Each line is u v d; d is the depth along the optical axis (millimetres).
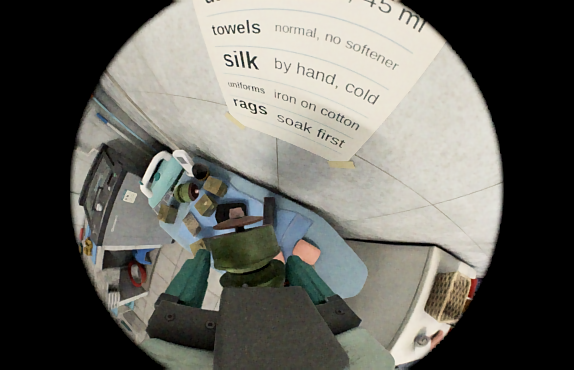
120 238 510
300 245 447
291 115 162
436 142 86
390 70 63
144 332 656
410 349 153
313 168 266
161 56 107
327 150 194
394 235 398
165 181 483
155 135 794
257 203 508
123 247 628
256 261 110
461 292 163
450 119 59
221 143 358
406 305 249
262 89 139
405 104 80
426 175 127
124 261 903
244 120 213
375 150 148
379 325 285
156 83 177
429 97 60
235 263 105
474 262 203
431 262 251
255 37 79
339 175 244
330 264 458
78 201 316
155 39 74
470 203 97
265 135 234
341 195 318
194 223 467
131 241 612
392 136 117
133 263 937
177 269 1094
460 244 189
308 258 438
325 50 74
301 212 509
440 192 129
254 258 110
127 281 784
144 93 231
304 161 258
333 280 440
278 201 517
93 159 440
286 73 109
